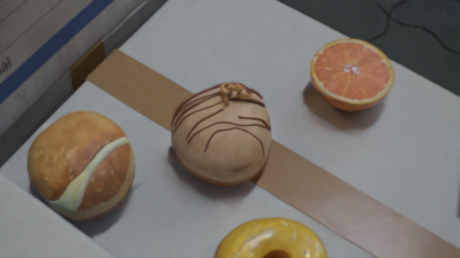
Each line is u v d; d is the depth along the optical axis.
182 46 0.698
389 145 0.634
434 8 1.254
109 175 0.552
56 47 0.643
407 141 0.637
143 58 0.689
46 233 0.310
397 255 0.572
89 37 0.681
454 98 0.665
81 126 0.562
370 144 0.635
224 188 0.608
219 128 0.565
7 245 0.306
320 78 0.630
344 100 0.617
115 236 0.582
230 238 0.548
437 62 1.181
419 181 0.613
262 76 0.677
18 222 0.313
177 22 0.716
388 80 0.630
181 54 0.692
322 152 0.630
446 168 0.621
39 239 0.308
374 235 0.583
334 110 0.656
